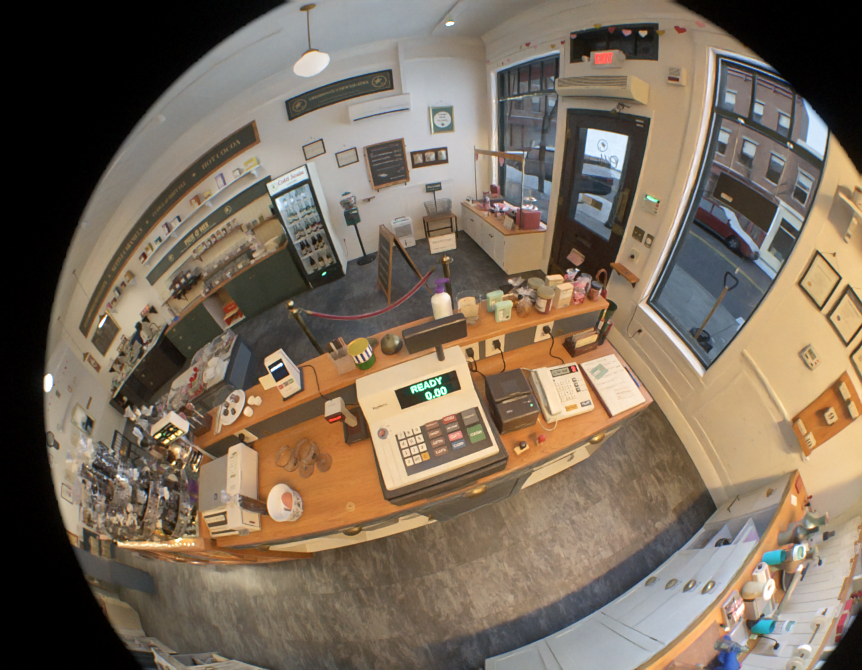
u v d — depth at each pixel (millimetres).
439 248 1586
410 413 768
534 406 836
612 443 1810
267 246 2471
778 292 631
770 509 676
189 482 1493
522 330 1038
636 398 952
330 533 808
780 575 366
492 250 3025
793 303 556
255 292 2691
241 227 2085
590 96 883
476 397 799
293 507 686
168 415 435
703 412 1487
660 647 443
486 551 1441
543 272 3086
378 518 788
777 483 774
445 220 3705
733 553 659
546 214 4504
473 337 927
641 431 1848
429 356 792
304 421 949
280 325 2787
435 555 1427
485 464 745
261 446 879
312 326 2691
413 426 755
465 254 3393
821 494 408
